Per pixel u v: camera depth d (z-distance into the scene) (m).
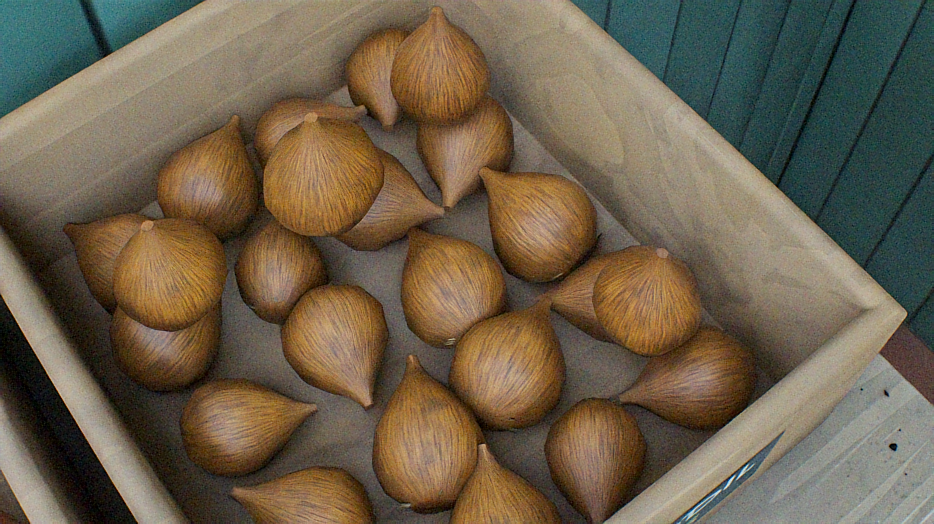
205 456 0.434
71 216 0.506
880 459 0.459
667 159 0.443
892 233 1.325
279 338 0.495
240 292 0.476
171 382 0.455
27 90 0.516
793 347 0.438
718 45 1.003
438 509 0.431
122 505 0.472
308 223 0.439
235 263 0.516
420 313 0.459
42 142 0.458
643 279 0.394
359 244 0.493
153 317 0.422
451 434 0.417
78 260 0.486
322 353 0.445
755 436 0.357
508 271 0.485
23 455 0.370
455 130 0.490
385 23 0.546
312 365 0.449
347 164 0.430
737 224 0.425
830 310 0.400
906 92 1.165
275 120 0.503
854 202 1.358
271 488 0.419
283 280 0.464
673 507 0.348
